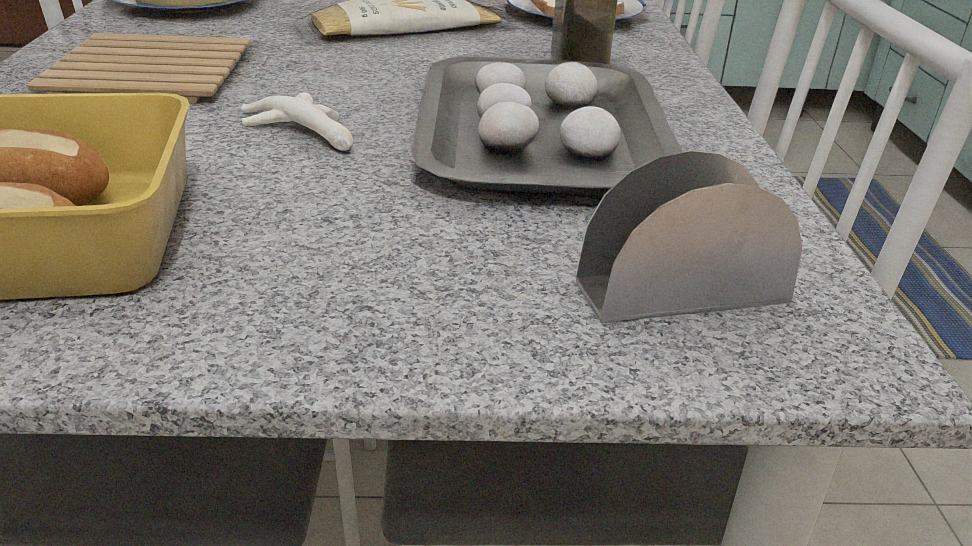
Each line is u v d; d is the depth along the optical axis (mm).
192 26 994
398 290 526
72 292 498
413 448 819
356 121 763
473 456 813
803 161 2651
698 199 474
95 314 490
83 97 607
